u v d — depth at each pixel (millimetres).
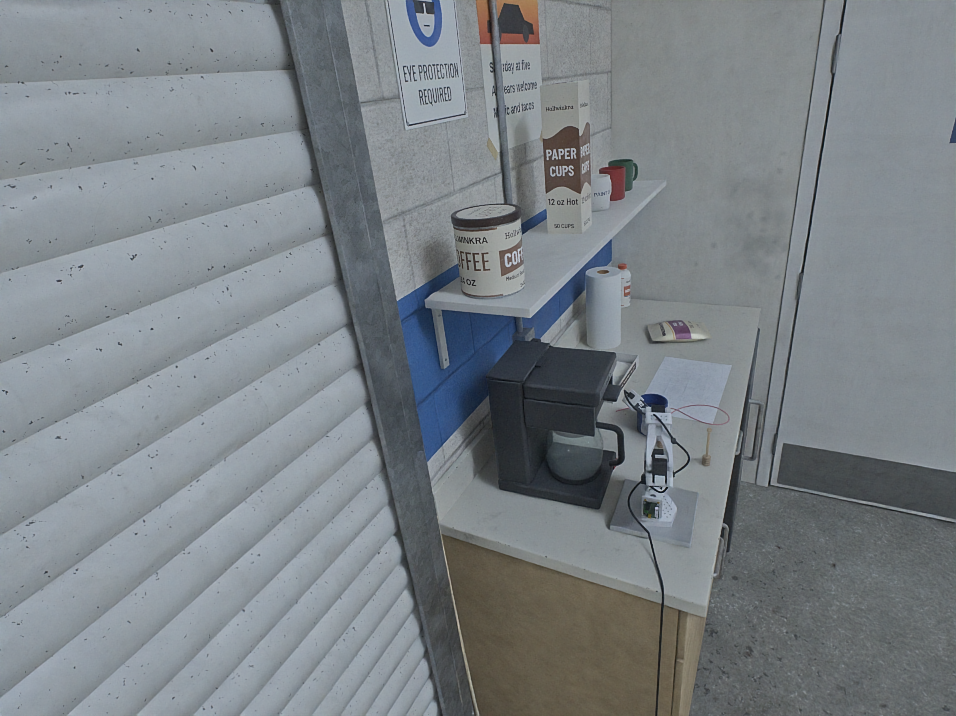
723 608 2042
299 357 825
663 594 1069
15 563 524
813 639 1897
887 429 2227
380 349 931
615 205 1691
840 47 1781
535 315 1747
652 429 1166
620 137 2214
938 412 2114
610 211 1627
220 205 675
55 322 529
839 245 2024
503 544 1237
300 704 907
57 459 544
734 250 2200
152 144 592
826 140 1905
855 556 2183
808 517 2390
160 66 592
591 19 1868
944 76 1698
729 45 1915
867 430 2265
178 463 659
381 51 968
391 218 1049
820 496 2493
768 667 1828
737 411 1592
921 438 2183
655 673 1196
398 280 1092
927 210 1861
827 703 1709
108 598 606
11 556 521
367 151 844
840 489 2427
